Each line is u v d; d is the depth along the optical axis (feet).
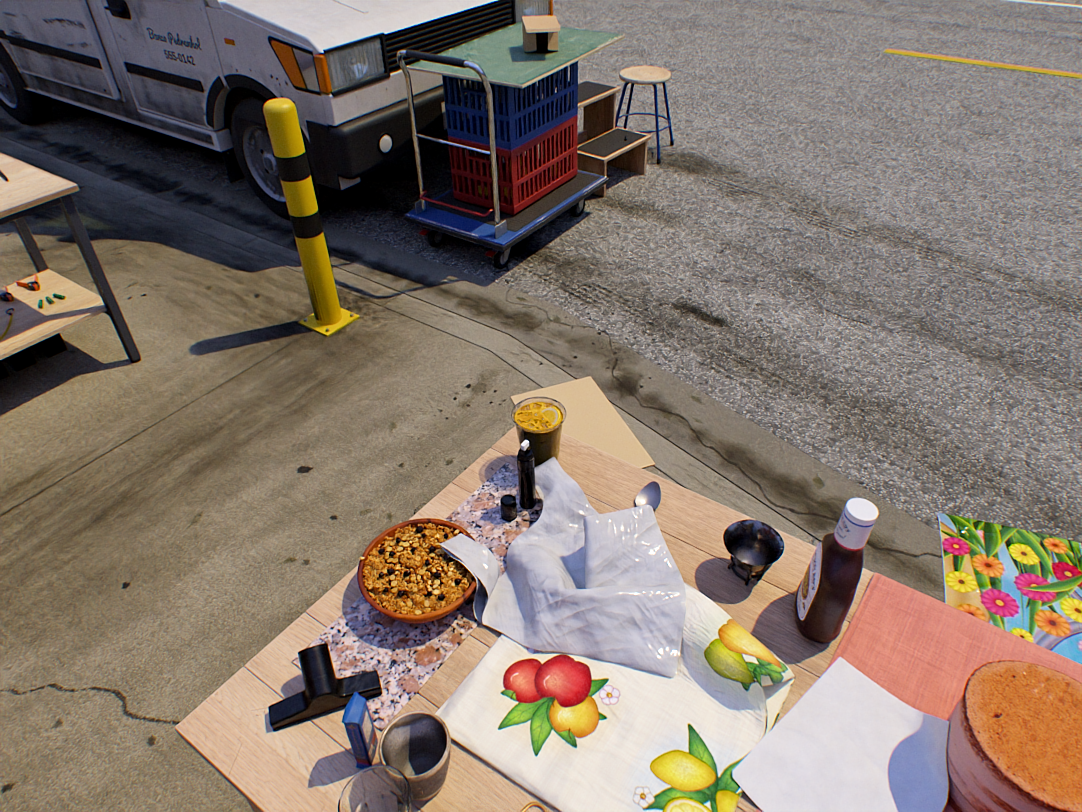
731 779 3.103
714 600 3.829
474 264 11.664
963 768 2.917
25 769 5.698
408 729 3.121
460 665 3.575
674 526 4.219
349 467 8.189
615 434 8.479
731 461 8.130
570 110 11.795
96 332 10.392
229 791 5.538
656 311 10.501
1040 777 2.700
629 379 9.303
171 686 6.206
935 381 9.140
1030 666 3.037
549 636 3.571
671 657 3.477
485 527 4.231
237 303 10.911
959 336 9.868
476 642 3.670
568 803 3.051
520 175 11.260
